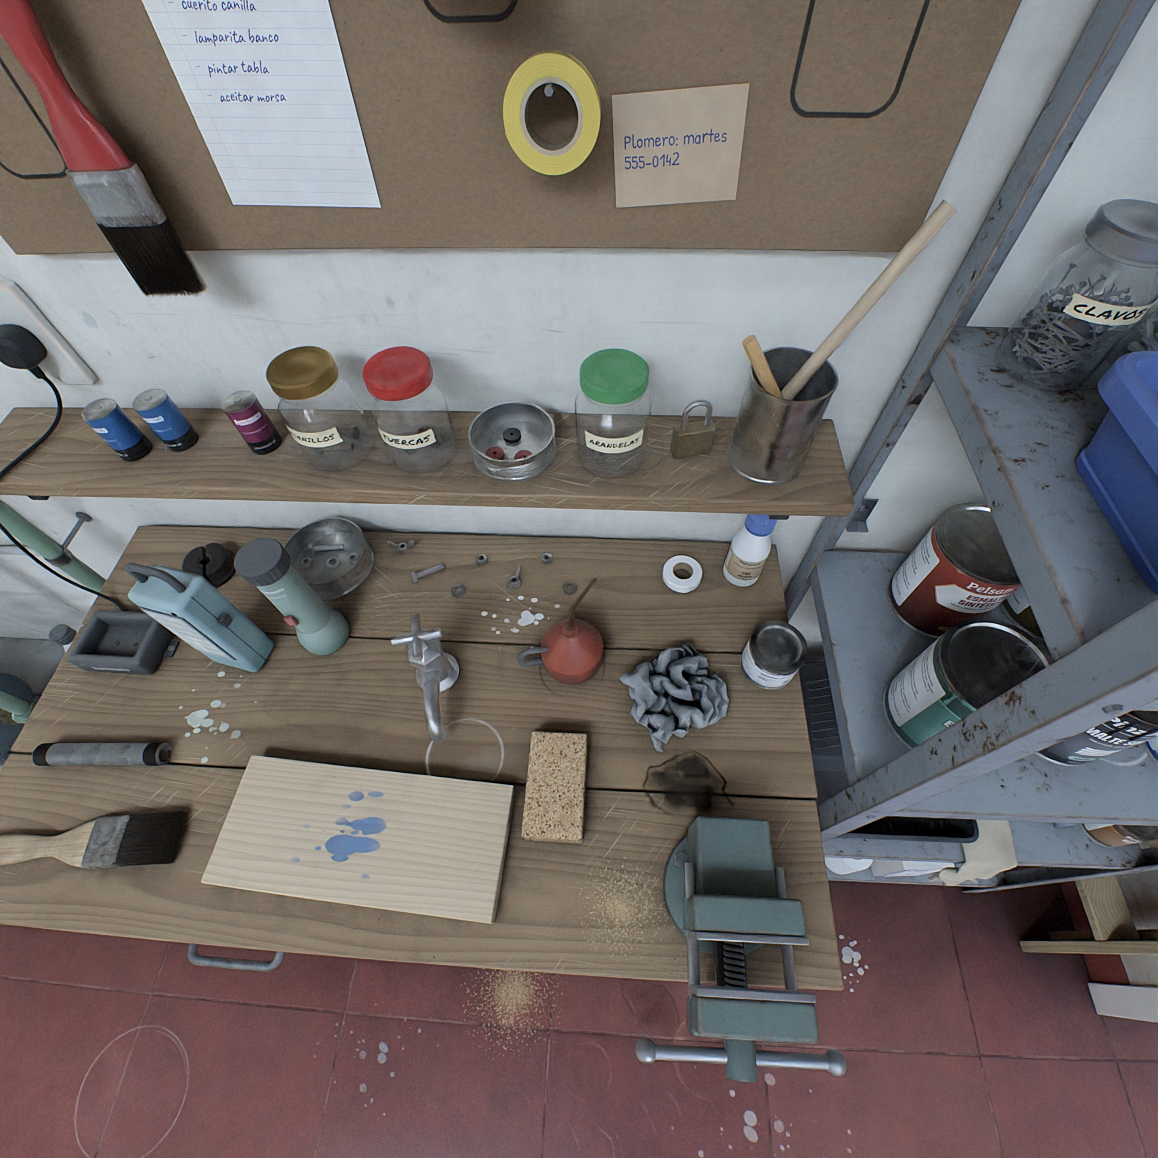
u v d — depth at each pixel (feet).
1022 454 1.330
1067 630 1.106
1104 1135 3.473
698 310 1.695
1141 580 1.135
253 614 2.442
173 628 2.016
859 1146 3.498
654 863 1.885
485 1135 3.578
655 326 1.748
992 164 1.326
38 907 1.847
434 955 1.758
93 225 1.501
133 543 2.671
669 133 1.262
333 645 2.292
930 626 2.255
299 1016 3.937
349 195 1.409
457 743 2.119
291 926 1.808
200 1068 3.784
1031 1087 3.619
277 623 2.415
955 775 1.489
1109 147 1.277
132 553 2.639
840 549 2.662
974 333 1.584
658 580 2.485
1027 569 1.222
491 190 1.388
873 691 2.187
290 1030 3.894
